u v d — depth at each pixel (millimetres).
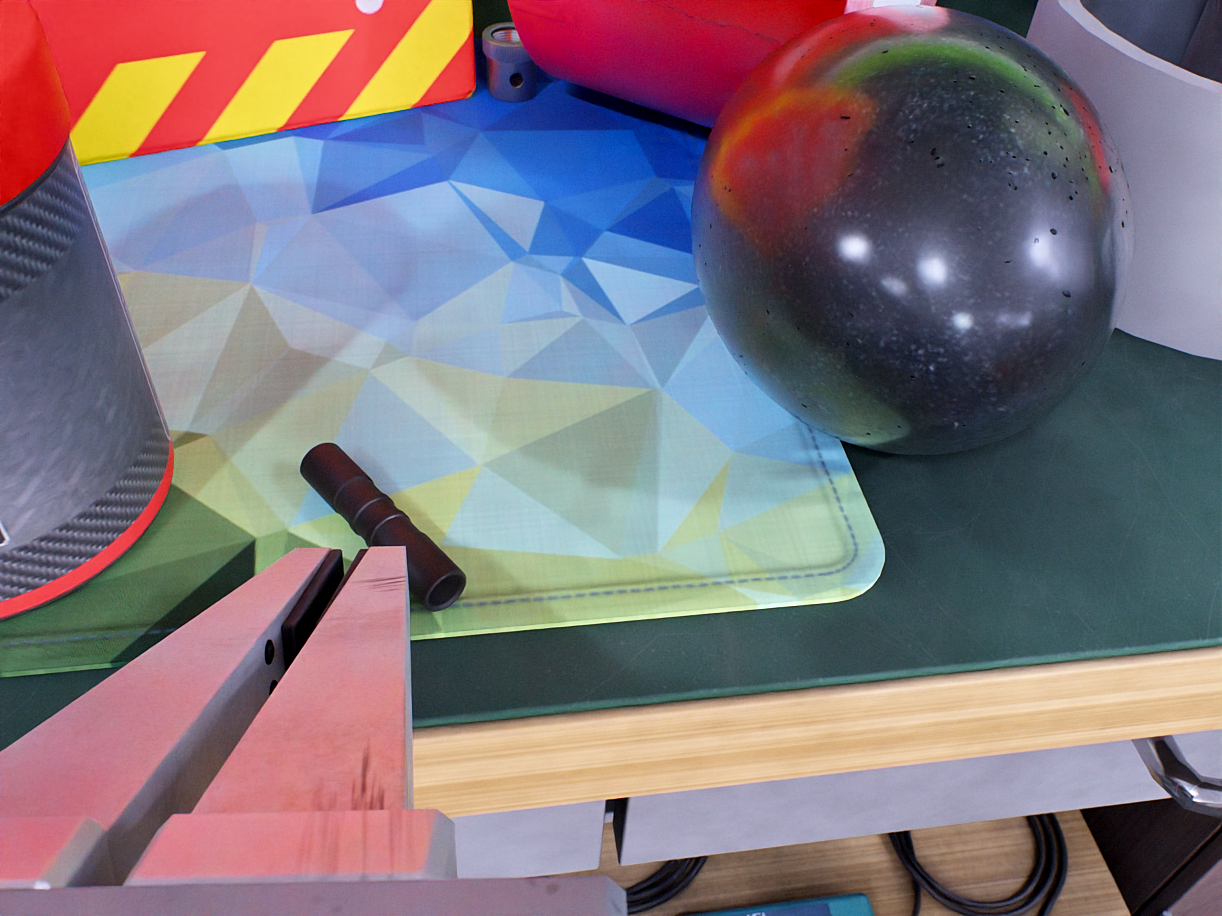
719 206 215
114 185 307
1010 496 239
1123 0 329
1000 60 194
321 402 246
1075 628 213
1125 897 943
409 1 325
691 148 341
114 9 289
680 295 284
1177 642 213
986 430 197
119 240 288
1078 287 183
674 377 260
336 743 117
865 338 188
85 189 183
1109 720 227
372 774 110
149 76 304
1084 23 266
